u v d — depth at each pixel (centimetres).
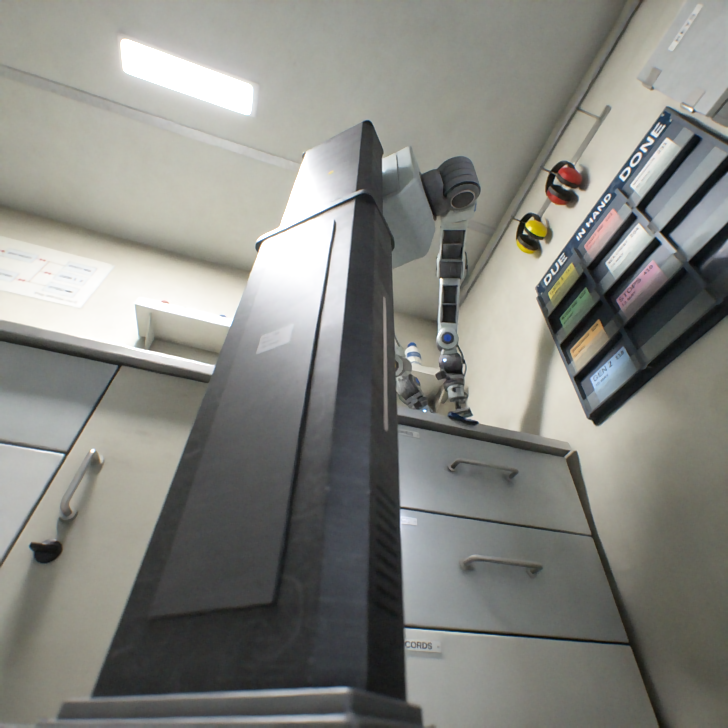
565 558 92.1
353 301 47.4
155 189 183.6
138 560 65.9
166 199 187.0
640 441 94.9
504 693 70.0
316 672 23.2
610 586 93.8
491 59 148.6
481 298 195.4
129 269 188.5
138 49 143.6
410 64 149.9
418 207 96.7
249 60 149.2
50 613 58.2
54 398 79.0
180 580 31.0
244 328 53.2
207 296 193.1
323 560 27.5
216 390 46.5
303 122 164.0
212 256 208.4
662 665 78.9
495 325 176.1
